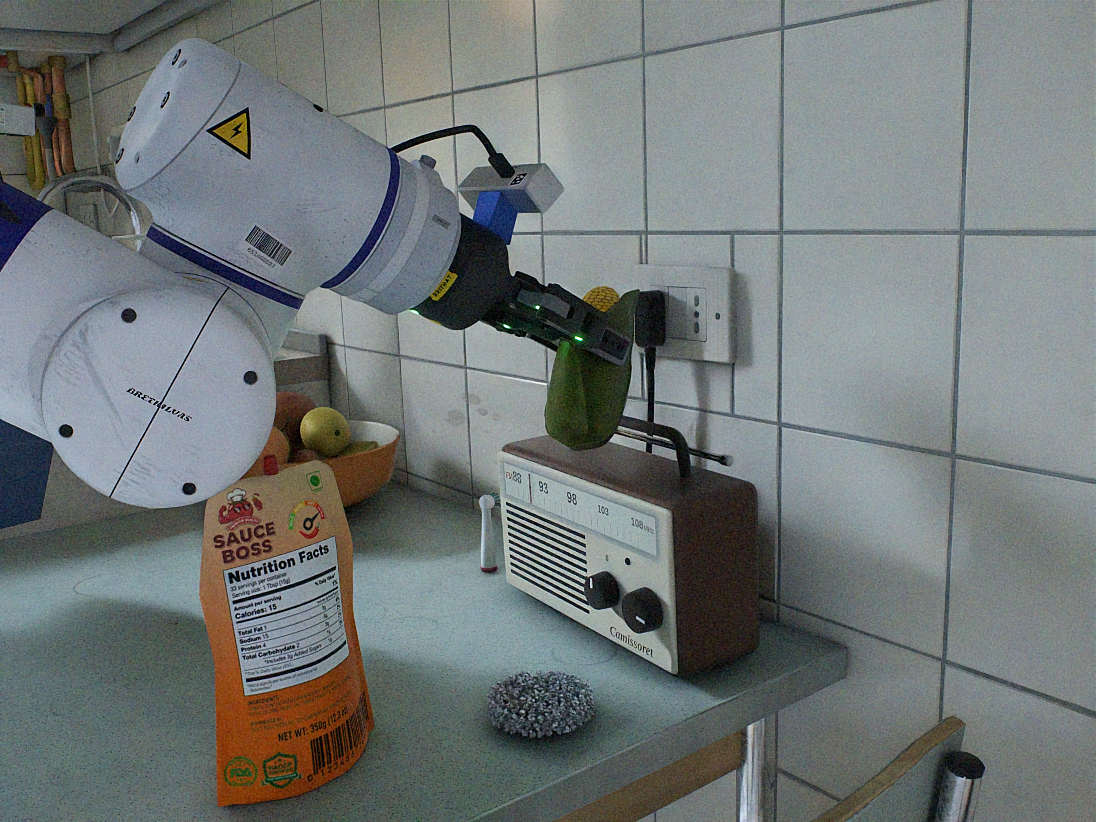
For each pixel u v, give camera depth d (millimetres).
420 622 874
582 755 652
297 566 615
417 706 725
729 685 740
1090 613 646
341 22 1295
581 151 968
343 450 1202
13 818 600
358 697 665
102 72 2125
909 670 761
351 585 665
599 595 772
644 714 702
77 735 698
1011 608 689
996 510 687
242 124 565
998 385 673
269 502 605
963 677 726
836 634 811
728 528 736
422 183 651
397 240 633
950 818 533
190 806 609
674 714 701
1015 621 688
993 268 664
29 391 437
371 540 1099
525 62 1015
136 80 1959
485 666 786
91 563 1054
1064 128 615
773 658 781
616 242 948
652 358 900
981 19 645
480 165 1101
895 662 770
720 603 743
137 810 606
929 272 701
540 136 1013
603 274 969
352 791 620
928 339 709
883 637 776
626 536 757
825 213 761
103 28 1861
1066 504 648
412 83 1184
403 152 1221
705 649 741
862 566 782
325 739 623
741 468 866
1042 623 672
